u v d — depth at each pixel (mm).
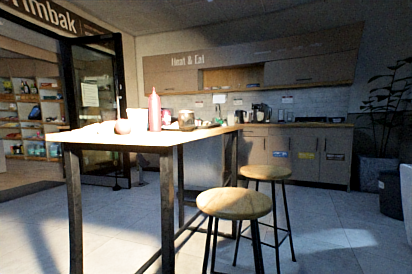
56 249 1941
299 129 3308
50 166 5092
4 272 1769
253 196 1079
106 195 3148
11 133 6108
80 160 3638
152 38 4665
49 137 1057
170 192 930
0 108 6085
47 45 4367
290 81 3580
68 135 1014
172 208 951
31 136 5862
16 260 1872
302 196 3031
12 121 5857
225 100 4112
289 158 3405
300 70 3514
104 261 1743
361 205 2778
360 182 3236
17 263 1836
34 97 5616
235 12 3774
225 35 4116
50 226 2334
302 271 1618
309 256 1780
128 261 1729
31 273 1707
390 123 3105
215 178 2781
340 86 3561
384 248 1965
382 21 3365
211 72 4285
